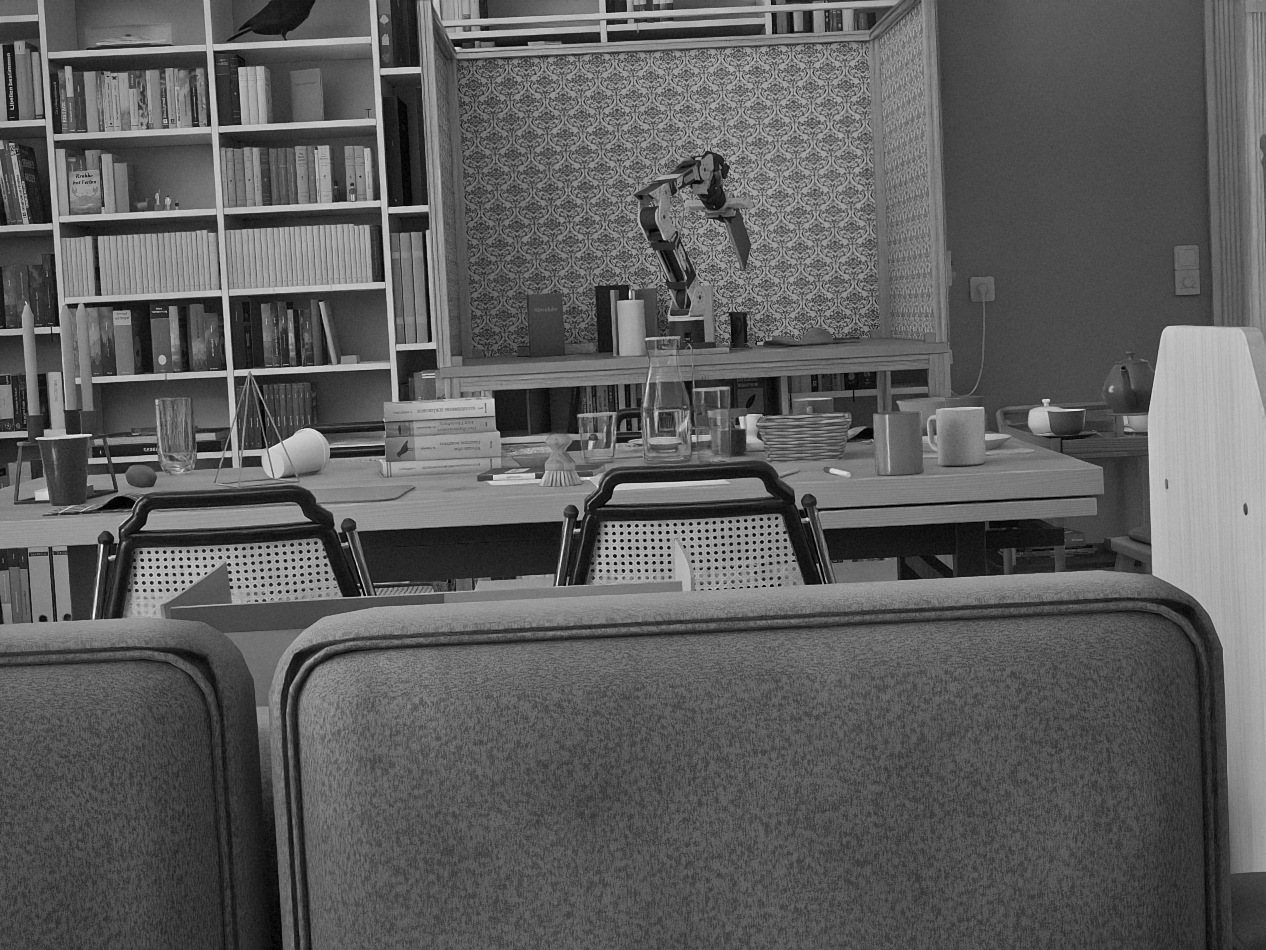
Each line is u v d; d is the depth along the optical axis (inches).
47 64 261.66
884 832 52.82
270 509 136.53
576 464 162.12
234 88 262.53
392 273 264.58
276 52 266.67
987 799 52.81
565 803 52.51
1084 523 283.46
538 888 52.78
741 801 52.67
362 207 263.33
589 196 259.39
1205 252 280.94
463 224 258.12
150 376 264.61
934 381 220.38
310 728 53.11
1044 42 278.80
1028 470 136.81
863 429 176.36
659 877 52.73
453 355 241.84
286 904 53.76
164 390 281.38
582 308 260.36
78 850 52.52
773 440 153.61
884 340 245.29
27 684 53.11
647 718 52.57
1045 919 52.89
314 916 53.68
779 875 52.77
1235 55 278.53
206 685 53.57
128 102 262.47
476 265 259.67
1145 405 184.96
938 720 52.72
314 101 269.12
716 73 258.69
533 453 162.84
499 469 154.41
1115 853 52.91
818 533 122.08
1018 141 279.72
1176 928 53.52
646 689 52.63
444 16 262.27
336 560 120.69
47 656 53.50
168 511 137.73
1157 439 81.29
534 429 269.39
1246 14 348.05
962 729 52.71
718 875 52.78
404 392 265.54
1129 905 53.06
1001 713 52.69
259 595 120.79
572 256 259.87
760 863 52.75
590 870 52.72
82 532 136.54
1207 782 53.89
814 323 261.16
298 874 53.68
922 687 52.75
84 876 52.55
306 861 53.71
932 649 53.02
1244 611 70.77
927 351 219.74
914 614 53.48
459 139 257.37
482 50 256.67
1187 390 76.59
